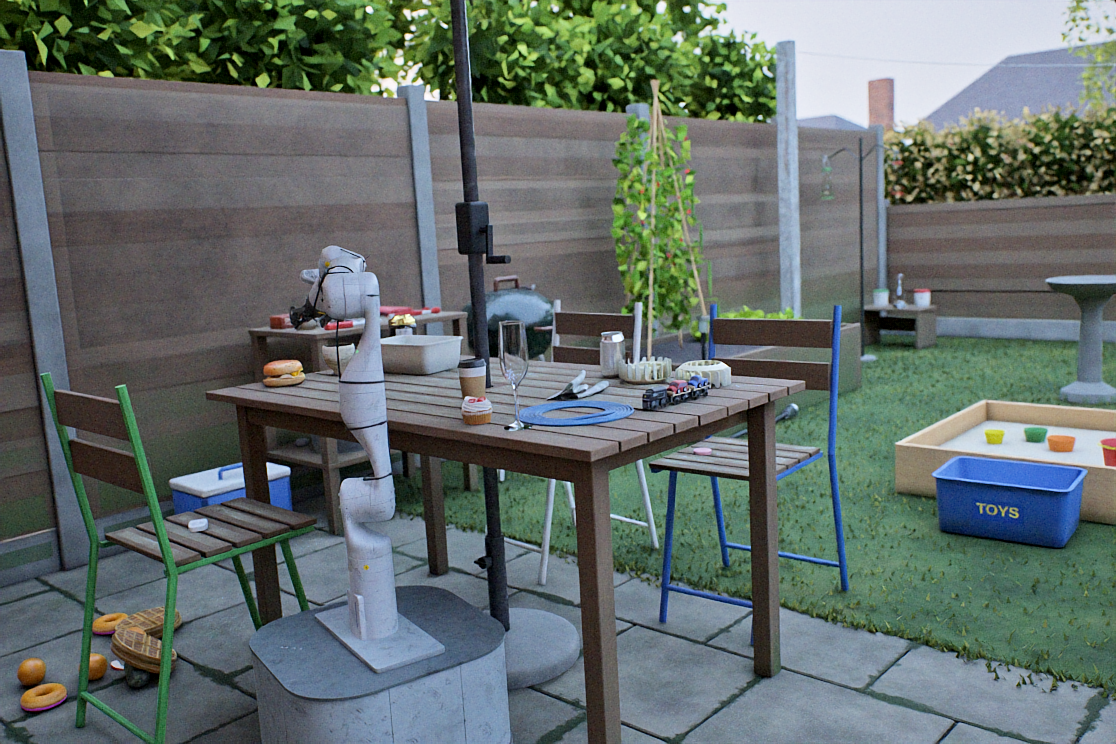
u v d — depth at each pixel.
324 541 3.636
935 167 8.396
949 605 2.752
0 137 3.236
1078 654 2.417
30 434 3.364
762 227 6.897
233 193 3.870
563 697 2.339
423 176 4.561
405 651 1.924
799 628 2.650
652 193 5.206
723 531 3.097
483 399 2.026
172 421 3.742
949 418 4.199
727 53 7.369
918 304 7.648
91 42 3.864
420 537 3.621
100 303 3.512
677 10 8.235
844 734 2.105
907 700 2.231
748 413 2.302
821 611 2.761
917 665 2.401
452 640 1.986
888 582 2.945
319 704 1.777
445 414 2.144
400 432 2.200
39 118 3.323
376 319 1.931
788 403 5.441
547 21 5.787
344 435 2.353
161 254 3.668
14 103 3.246
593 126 5.470
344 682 1.827
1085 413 4.235
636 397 2.225
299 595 2.356
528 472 1.936
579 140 5.391
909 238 8.266
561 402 2.176
